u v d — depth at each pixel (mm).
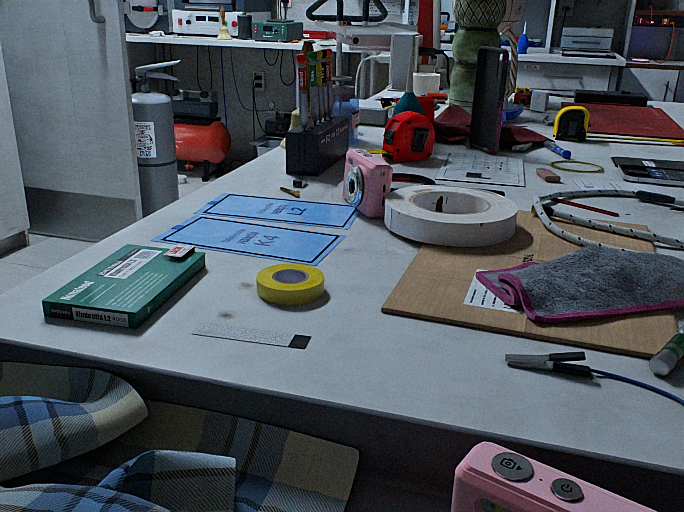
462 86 1335
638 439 357
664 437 359
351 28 2569
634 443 354
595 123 1278
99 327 460
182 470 279
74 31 2501
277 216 699
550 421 370
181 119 3751
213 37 3541
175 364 417
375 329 468
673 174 894
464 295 516
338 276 555
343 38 2712
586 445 351
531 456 282
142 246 573
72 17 2483
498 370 420
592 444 352
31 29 2551
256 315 483
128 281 503
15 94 2678
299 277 534
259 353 432
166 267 530
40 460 287
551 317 473
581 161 983
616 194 808
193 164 4172
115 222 2757
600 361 434
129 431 331
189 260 545
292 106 4055
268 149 3491
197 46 4054
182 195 3527
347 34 2145
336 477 300
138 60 4018
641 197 788
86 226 2808
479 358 434
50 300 469
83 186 2741
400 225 637
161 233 642
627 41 3232
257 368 415
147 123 2717
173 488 278
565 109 1120
